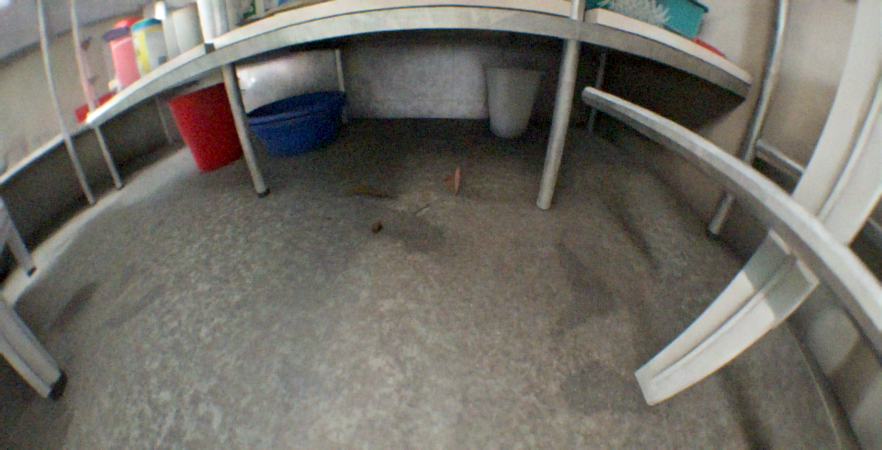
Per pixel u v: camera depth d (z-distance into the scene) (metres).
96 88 0.506
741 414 0.107
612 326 0.240
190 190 0.511
